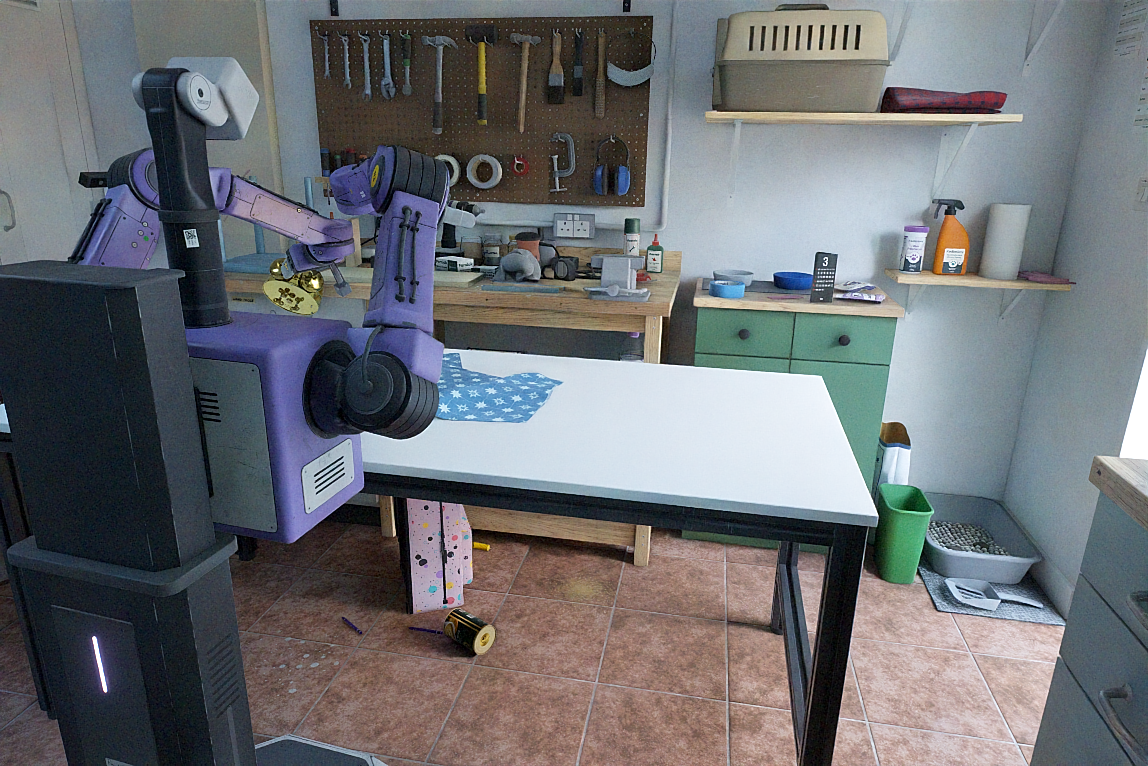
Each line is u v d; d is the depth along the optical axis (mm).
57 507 792
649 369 1883
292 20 2614
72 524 793
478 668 1877
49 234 2720
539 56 2470
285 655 1911
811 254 2518
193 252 868
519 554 2412
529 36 2377
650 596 2197
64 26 2719
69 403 743
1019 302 2440
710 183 2512
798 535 1180
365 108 2657
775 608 2008
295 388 845
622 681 1840
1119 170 2034
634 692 1803
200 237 868
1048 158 2302
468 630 1912
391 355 866
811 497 1190
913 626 2079
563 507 1253
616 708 1750
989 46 2244
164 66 2690
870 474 2291
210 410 841
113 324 700
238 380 818
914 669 1904
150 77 815
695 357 2286
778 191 2479
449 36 2505
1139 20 1986
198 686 819
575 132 2520
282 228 1280
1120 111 2051
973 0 2218
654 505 1217
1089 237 2169
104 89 2824
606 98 2470
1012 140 2306
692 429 1476
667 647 1971
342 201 1245
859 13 2015
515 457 1324
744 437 1439
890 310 2125
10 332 737
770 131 2429
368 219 2779
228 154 2743
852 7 2282
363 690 1793
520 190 2614
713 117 2134
